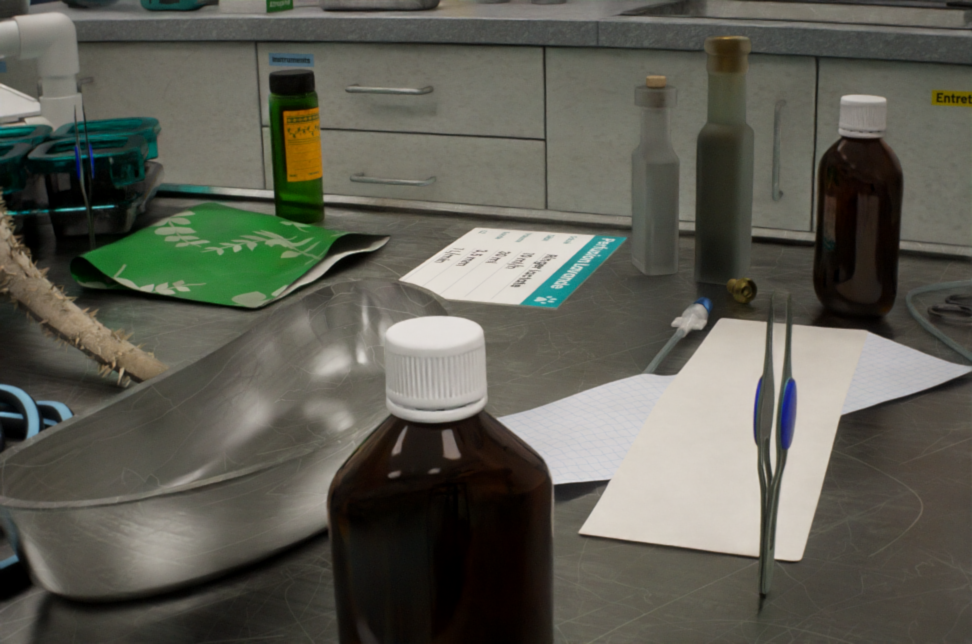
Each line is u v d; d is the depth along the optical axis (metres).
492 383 0.579
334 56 2.030
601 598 0.400
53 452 0.423
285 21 2.021
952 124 1.701
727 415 0.535
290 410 0.539
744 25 1.751
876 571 0.411
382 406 0.550
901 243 0.770
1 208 0.711
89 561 0.385
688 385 0.567
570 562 0.423
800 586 0.404
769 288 0.709
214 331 0.656
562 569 0.418
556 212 0.852
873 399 0.549
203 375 0.492
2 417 0.529
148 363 0.572
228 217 0.822
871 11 2.116
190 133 2.180
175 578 0.399
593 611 0.393
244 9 2.119
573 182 1.940
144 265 0.737
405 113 2.012
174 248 0.765
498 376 0.588
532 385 0.576
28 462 0.413
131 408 0.456
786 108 1.783
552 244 0.800
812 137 1.781
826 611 0.389
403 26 1.947
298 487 0.415
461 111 1.975
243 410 0.513
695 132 1.844
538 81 1.912
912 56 1.676
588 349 0.620
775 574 0.411
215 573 0.408
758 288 0.709
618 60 1.855
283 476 0.408
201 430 0.487
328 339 0.578
